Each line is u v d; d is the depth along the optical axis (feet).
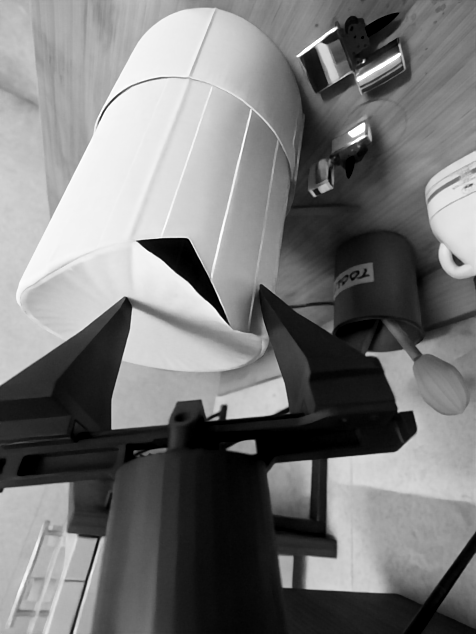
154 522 0.290
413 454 1.470
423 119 1.004
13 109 4.174
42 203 3.896
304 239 1.580
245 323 0.566
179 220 0.554
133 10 0.877
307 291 1.996
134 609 0.254
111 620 0.259
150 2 0.855
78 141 1.284
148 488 0.311
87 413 0.457
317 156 1.174
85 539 1.397
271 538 0.323
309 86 0.973
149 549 0.277
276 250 0.749
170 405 3.706
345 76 0.934
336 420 0.376
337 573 1.619
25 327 3.341
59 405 0.391
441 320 1.505
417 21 0.803
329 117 1.044
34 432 0.402
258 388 3.048
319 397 0.374
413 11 0.788
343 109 1.016
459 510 1.232
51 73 1.063
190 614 0.246
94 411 0.476
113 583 0.276
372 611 1.057
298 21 0.841
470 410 1.316
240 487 0.322
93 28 0.930
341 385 0.383
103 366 0.500
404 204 1.300
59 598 1.295
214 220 0.586
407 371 1.644
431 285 1.618
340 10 0.808
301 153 1.173
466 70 0.876
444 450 1.355
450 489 1.285
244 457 0.348
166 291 0.554
